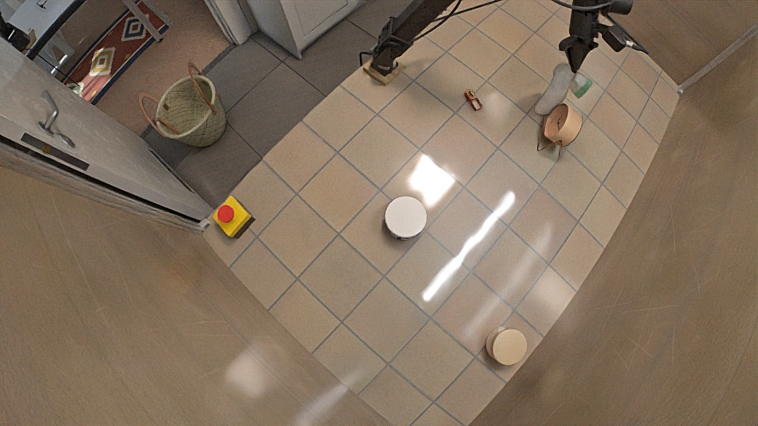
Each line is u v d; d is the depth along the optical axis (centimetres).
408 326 73.4
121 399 20.4
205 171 158.4
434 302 74.5
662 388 31.2
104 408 18.0
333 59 171.7
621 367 41.8
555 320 73.6
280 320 73.3
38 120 50.7
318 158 81.2
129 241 42.9
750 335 23.0
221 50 174.1
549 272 76.0
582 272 75.9
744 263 30.1
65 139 57.1
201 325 43.5
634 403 33.8
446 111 84.1
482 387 70.4
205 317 46.5
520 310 74.1
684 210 52.7
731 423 18.4
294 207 78.7
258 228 77.6
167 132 139.8
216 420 28.9
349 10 167.5
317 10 149.5
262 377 45.5
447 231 77.8
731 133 48.2
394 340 72.7
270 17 148.9
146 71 172.5
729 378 22.4
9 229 19.9
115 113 166.5
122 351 25.2
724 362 24.5
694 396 25.5
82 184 37.0
